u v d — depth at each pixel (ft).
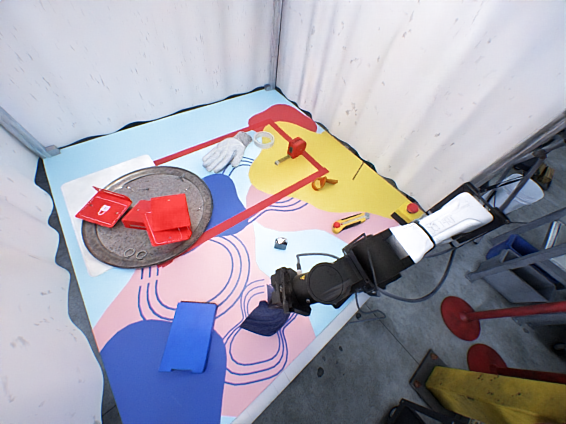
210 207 2.411
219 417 1.505
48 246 1.897
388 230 1.115
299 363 1.750
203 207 2.424
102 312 1.761
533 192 6.422
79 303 4.205
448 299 5.154
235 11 2.831
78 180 2.415
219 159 2.756
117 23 2.199
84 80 2.339
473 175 2.183
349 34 2.530
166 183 2.540
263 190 2.677
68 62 2.159
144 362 1.620
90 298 1.805
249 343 1.776
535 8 1.429
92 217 2.142
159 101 3.020
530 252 5.517
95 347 3.863
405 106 2.453
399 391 4.073
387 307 4.927
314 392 3.913
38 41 1.952
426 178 2.641
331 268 0.940
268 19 3.196
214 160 2.777
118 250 2.045
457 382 3.586
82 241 2.049
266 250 2.247
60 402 1.171
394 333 4.637
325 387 3.973
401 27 2.113
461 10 1.729
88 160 2.595
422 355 4.465
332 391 3.953
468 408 3.362
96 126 2.744
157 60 2.661
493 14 1.570
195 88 3.245
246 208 2.501
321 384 3.991
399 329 4.695
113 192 2.208
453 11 1.758
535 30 1.468
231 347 1.745
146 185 2.490
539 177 8.323
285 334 1.845
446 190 2.479
